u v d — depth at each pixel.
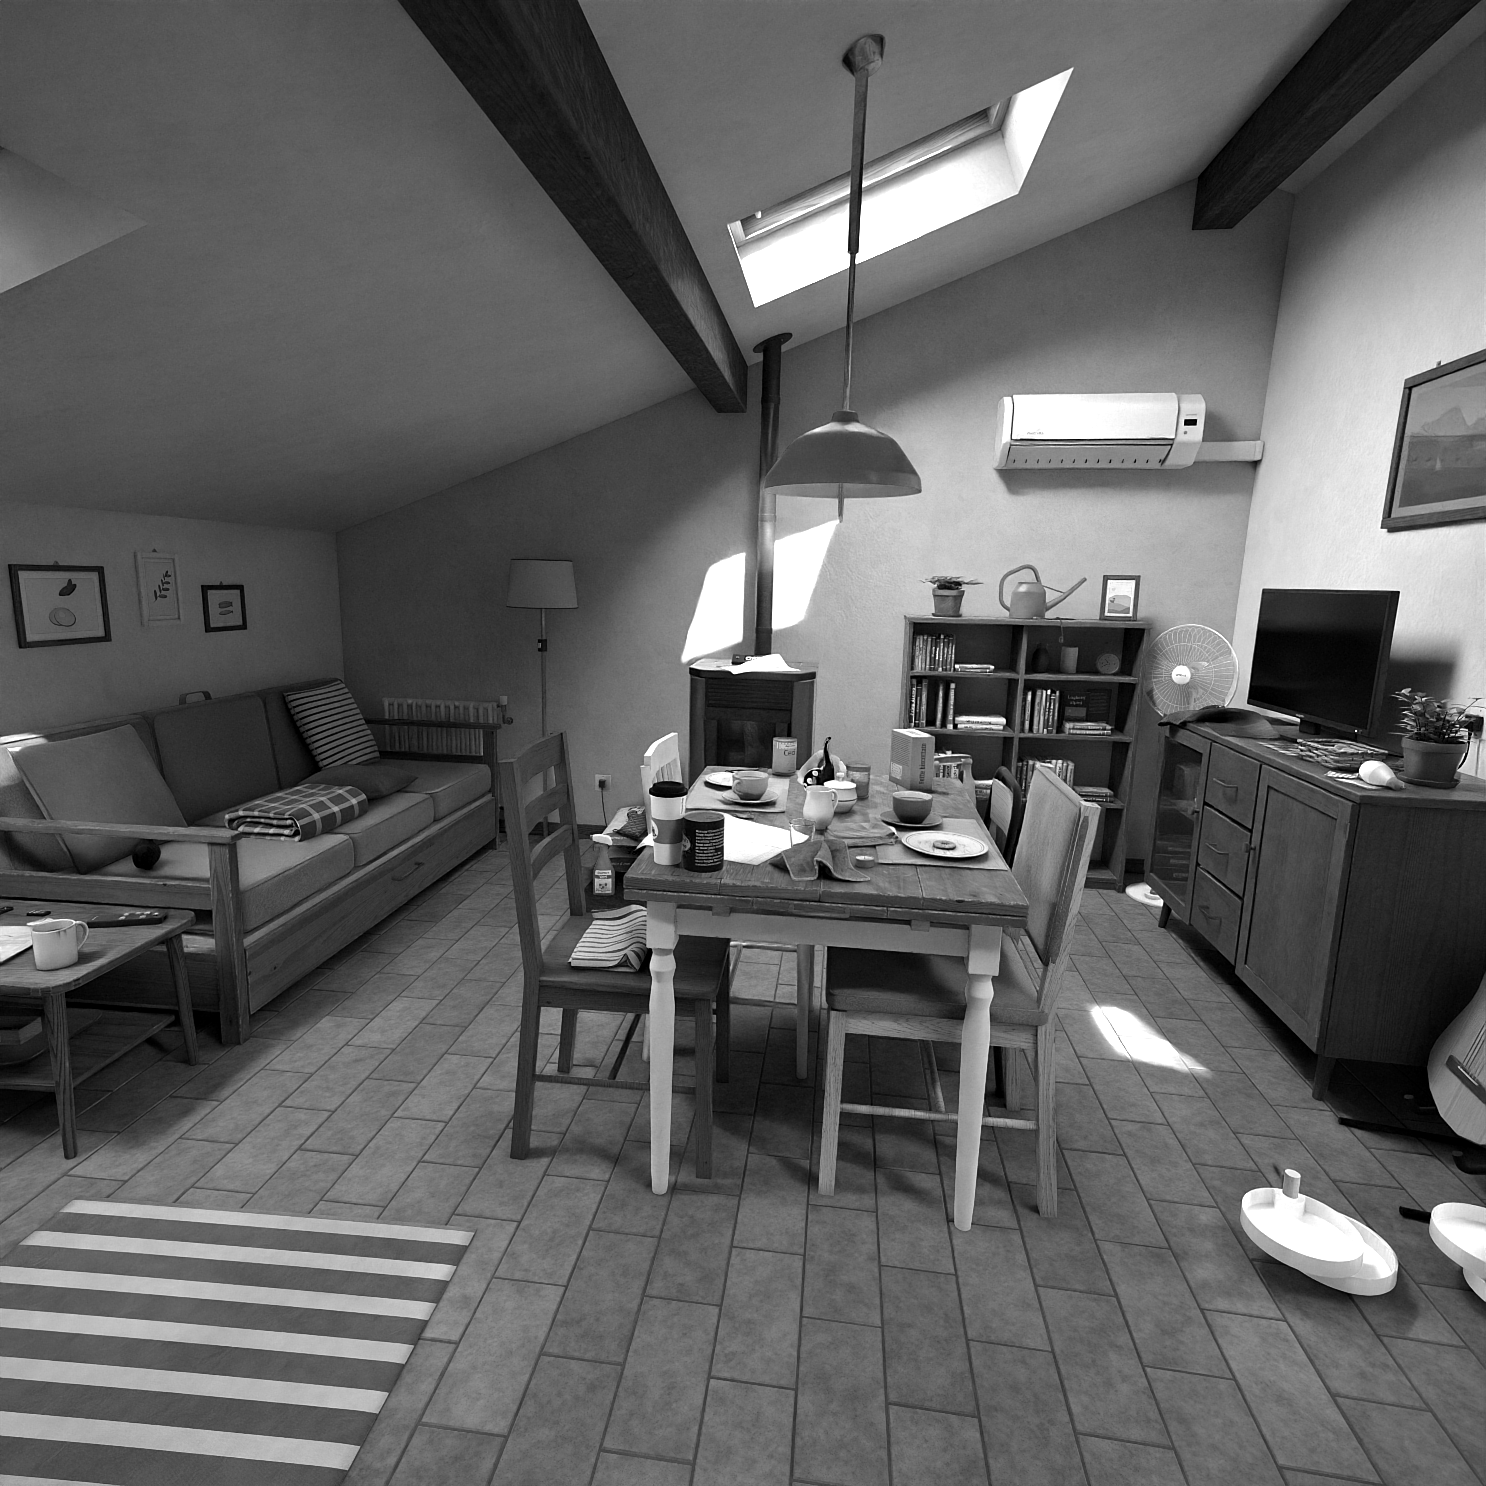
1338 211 3.374
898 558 4.164
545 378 3.320
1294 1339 1.668
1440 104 2.833
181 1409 1.475
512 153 1.898
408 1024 2.695
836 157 2.422
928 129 2.456
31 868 2.667
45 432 2.428
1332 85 2.720
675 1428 1.456
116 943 2.208
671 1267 1.781
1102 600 3.936
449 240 2.148
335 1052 2.537
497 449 4.023
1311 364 3.491
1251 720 3.221
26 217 1.763
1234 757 2.881
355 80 1.549
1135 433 3.744
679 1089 2.024
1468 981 2.263
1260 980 2.650
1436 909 2.243
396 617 4.541
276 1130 2.187
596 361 3.330
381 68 1.543
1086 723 3.972
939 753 4.065
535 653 4.478
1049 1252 1.850
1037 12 2.092
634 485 4.267
